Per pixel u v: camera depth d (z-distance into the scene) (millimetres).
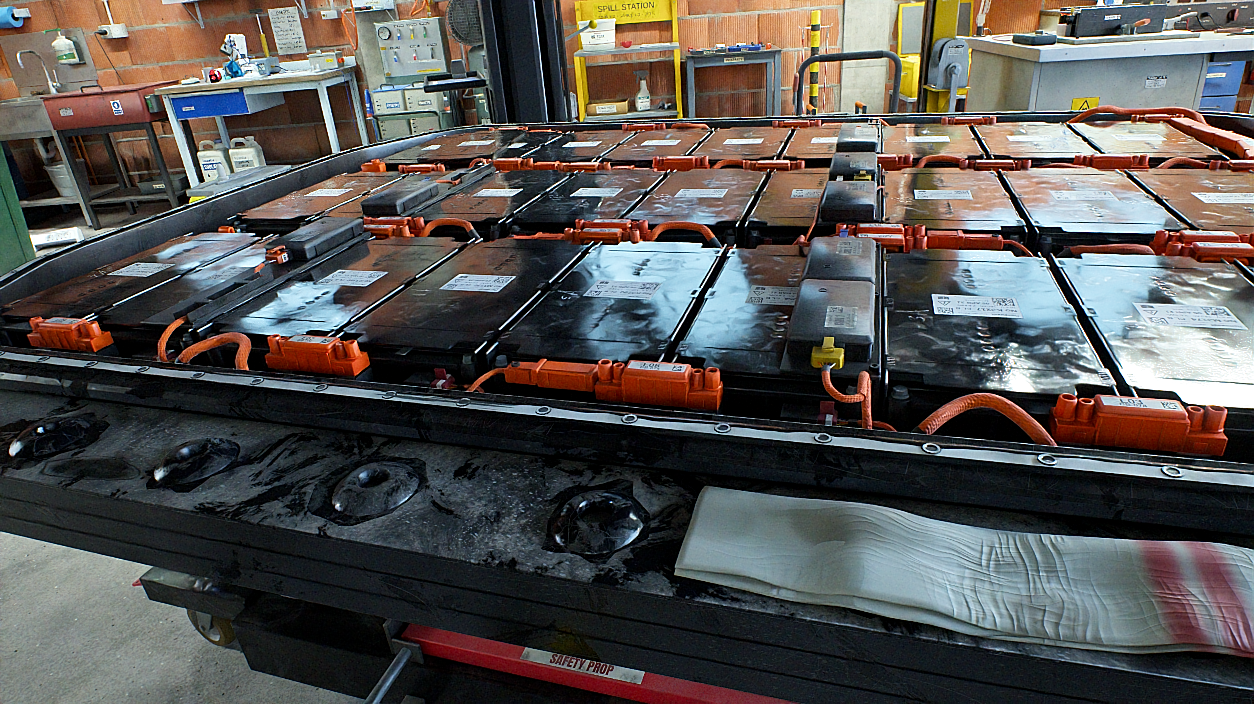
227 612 1386
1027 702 395
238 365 734
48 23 5068
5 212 3465
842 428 535
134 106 4641
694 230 1012
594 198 1201
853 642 413
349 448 617
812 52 4699
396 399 621
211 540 562
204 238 1168
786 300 761
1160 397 554
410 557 497
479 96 4592
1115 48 2770
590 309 779
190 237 1181
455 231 1146
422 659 1206
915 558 433
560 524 497
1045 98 2956
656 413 575
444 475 571
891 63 4955
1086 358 605
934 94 3204
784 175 1246
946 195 1066
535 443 568
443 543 499
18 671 1518
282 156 5421
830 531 458
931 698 414
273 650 1320
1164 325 647
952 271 800
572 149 1599
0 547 1906
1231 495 440
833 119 1698
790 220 1012
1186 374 569
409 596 517
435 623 522
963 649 392
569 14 4912
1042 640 387
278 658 1327
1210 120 1451
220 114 4727
